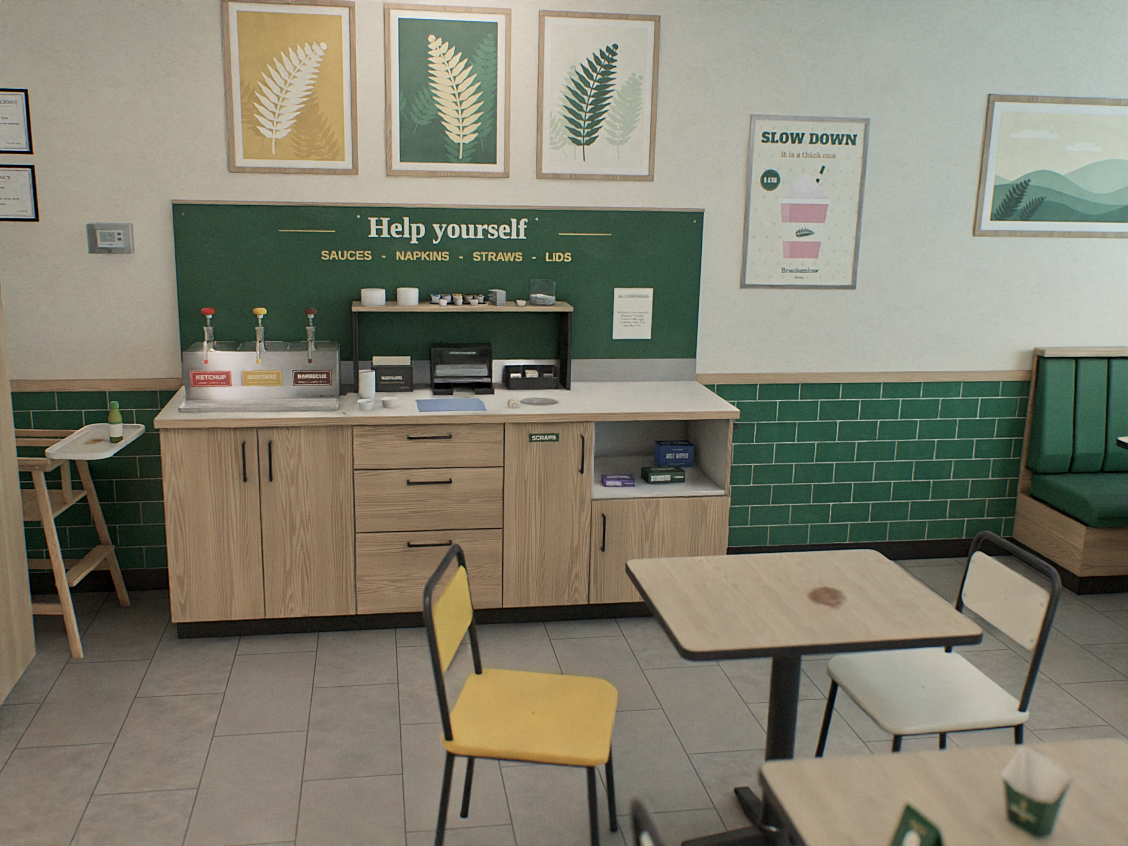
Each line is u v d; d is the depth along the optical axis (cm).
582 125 450.8
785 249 477.7
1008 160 485.1
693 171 463.3
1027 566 518.4
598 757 257.2
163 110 423.5
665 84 452.9
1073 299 506.7
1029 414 512.5
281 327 448.3
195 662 400.5
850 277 485.7
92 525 455.8
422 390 448.9
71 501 414.7
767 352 488.0
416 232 448.3
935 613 271.0
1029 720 371.8
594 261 463.4
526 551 426.2
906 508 517.1
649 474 442.0
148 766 331.6
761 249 475.9
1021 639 285.4
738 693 386.3
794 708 286.0
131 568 462.7
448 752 262.1
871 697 289.5
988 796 191.7
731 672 402.3
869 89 467.5
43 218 425.5
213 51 421.5
